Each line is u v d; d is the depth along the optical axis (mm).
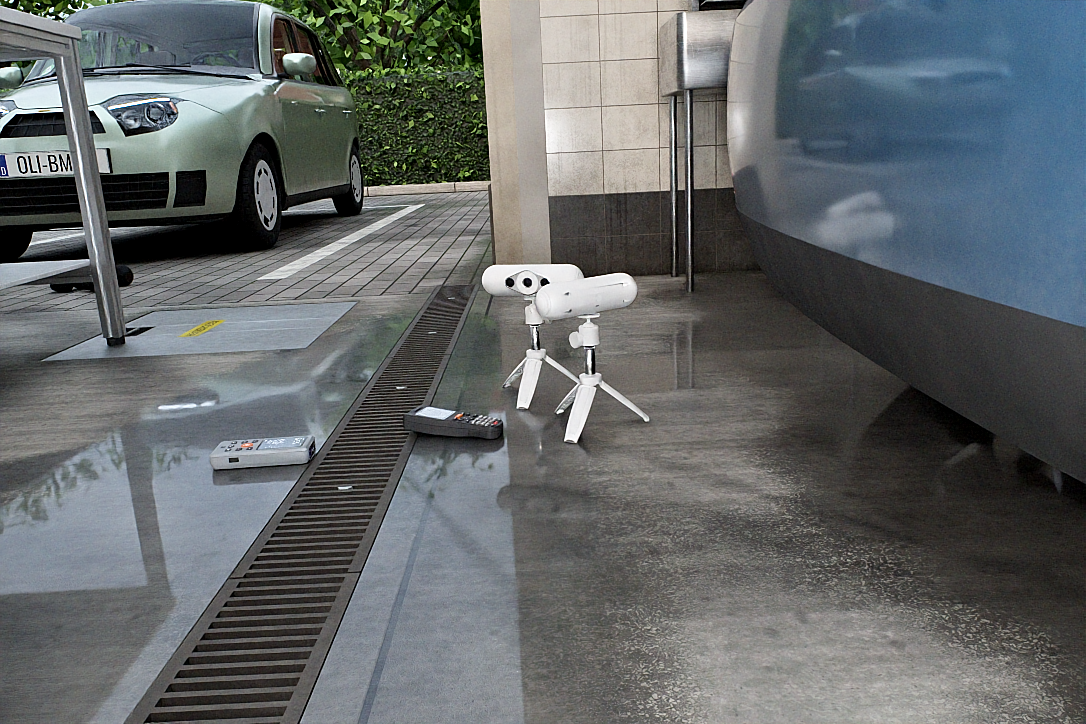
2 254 4647
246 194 4413
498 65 2975
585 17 2941
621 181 3076
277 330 2488
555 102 3007
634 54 2972
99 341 2455
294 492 1278
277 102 4910
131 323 2710
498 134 3031
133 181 4136
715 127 3034
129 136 4069
